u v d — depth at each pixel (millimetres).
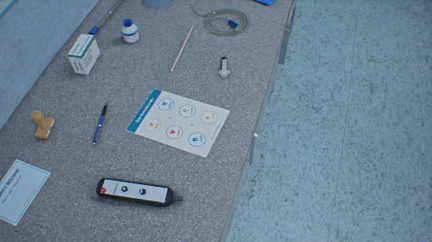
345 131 1978
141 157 884
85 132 931
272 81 1853
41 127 915
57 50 1113
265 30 1135
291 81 2198
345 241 1625
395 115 2029
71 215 799
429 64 2258
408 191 1754
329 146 1926
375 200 1736
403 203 1718
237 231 1677
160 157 882
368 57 2303
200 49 1093
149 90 1006
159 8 1217
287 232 1664
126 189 809
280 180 1822
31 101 998
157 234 771
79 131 933
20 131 939
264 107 1728
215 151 887
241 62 1056
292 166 1866
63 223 788
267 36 1118
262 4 1213
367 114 2040
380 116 2029
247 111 954
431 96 2103
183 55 1080
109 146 904
